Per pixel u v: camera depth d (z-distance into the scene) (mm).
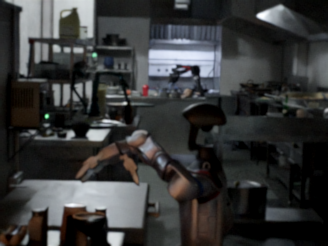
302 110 8813
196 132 2424
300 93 9724
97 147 5331
